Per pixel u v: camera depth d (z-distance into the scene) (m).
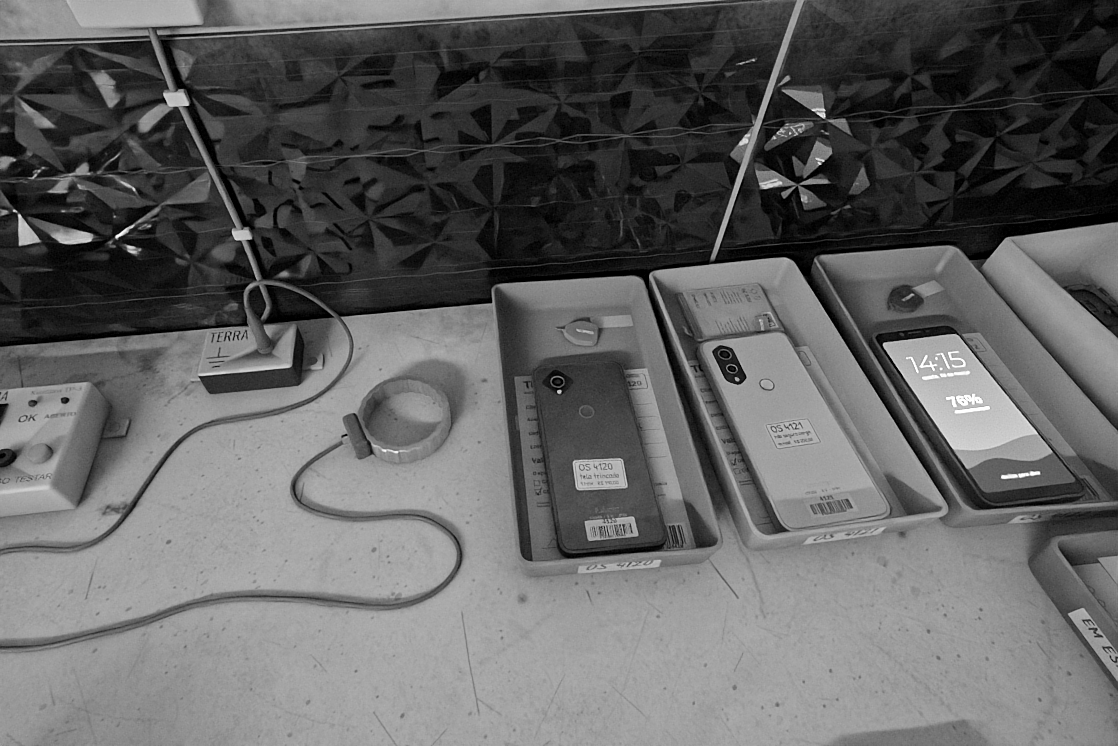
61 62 0.352
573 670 0.354
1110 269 0.515
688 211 0.480
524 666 0.356
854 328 0.468
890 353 0.472
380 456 0.439
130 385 0.484
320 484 0.429
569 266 0.511
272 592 0.384
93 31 0.346
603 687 0.349
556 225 0.477
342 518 0.410
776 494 0.404
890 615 0.370
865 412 0.439
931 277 0.536
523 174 0.438
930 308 0.514
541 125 0.410
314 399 0.471
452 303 0.530
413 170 0.427
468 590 0.383
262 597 0.379
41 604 0.383
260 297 0.502
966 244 0.542
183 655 0.363
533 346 0.496
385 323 0.519
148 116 0.379
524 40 0.367
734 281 0.526
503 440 0.448
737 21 0.372
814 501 0.400
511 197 0.453
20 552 0.403
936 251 0.523
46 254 0.449
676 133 0.425
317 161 0.413
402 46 0.362
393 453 0.427
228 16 0.347
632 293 0.516
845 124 0.435
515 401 0.464
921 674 0.351
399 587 0.385
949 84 0.420
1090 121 0.457
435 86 0.382
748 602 0.376
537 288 0.506
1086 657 0.357
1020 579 0.382
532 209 0.462
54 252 0.448
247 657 0.362
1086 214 0.531
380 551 0.399
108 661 0.362
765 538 0.369
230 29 0.352
